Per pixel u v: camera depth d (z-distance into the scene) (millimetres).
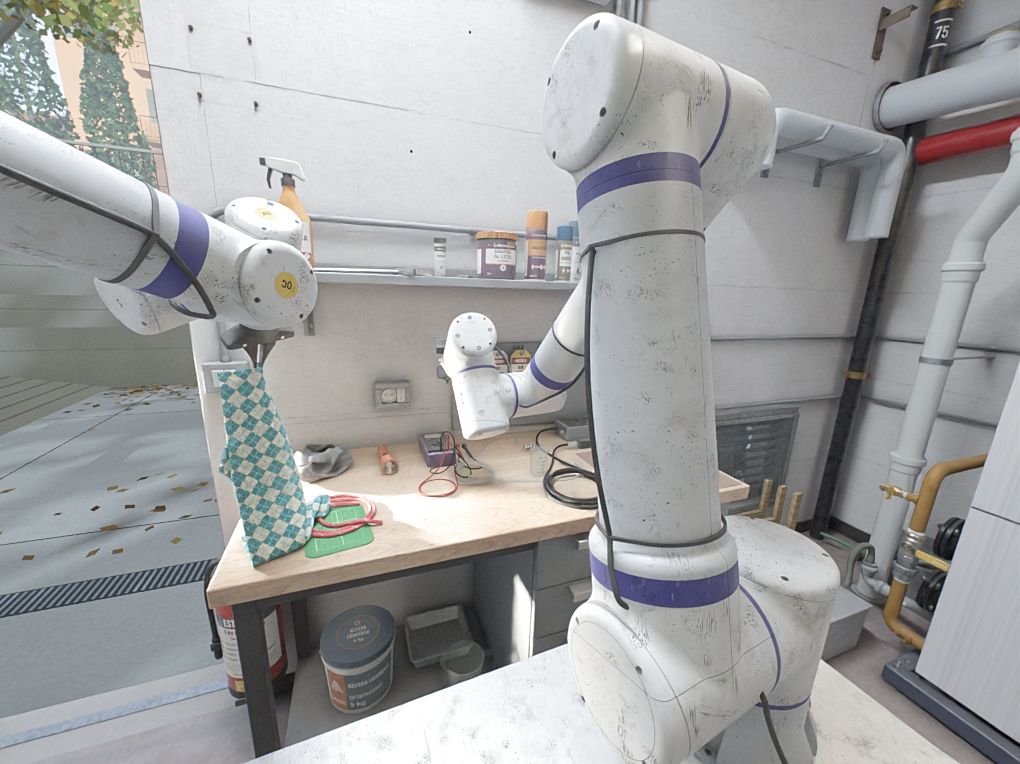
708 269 1670
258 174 1071
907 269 2008
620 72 357
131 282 376
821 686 643
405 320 1292
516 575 1129
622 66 356
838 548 2212
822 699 623
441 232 1267
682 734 366
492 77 1215
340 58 1075
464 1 1144
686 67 390
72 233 320
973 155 1775
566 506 1011
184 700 1404
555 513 980
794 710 500
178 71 972
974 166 1774
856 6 1622
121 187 343
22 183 289
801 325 1947
